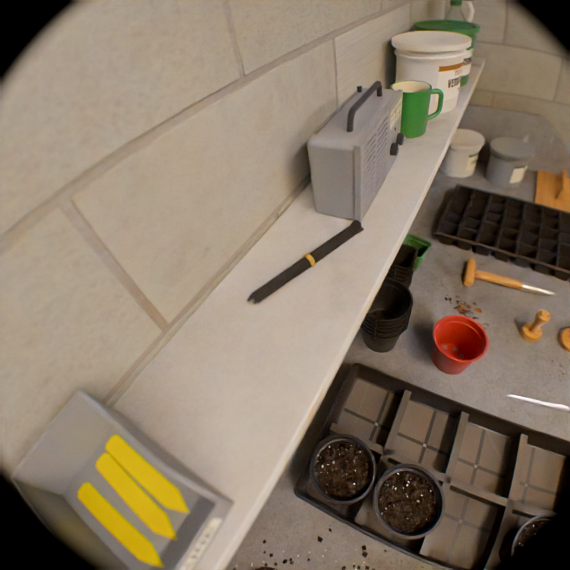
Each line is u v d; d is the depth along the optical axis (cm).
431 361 80.5
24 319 22.8
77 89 21.1
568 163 117.5
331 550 56.7
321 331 35.6
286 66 41.2
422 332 86.5
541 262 88.9
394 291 77.8
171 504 25.3
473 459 63.2
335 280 40.4
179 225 34.4
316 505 57.4
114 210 27.3
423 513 51.2
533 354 76.4
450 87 64.9
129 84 24.5
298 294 39.7
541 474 57.8
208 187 36.4
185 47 27.6
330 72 51.4
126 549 23.0
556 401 67.5
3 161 18.4
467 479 60.8
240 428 29.7
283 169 48.6
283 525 61.1
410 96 55.8
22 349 23.2
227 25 31.0
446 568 46.2
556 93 107.0
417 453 66.3
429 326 87.3
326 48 48.0
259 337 36.3
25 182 20.2
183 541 23.3
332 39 49.1
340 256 43.1
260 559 57.1
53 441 24.8
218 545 23.2
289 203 53.4
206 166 35.1
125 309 31.5
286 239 47.2
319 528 59.8
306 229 48.1
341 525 59.6
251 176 42.5
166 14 24.6
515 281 89.3
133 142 27.0
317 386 31.4
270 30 36.2
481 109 123.4
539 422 65.4
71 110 21.3
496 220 107.0
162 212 31.9
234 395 32.1
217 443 29.0
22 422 24.3
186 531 23.8
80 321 27.4
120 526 24.2
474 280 95.2
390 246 42.9
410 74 65.1
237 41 32.7
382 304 82.9
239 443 28.8
